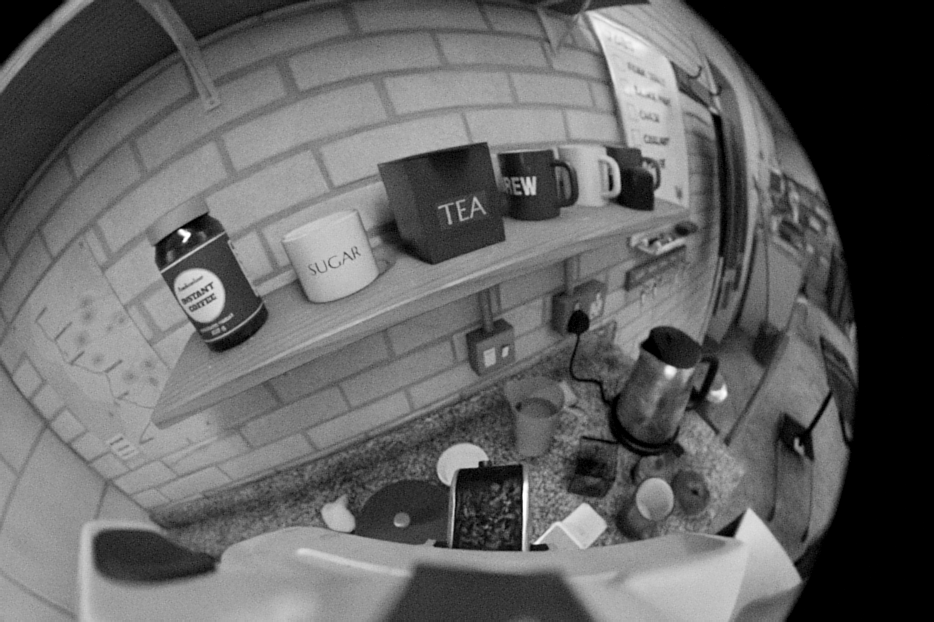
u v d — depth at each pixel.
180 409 0.255
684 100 0.252
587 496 0.423
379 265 0.344
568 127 0.344
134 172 0.254
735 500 0.596
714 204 0.501
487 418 0.642
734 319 1.207
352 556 0.101
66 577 0.259
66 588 0.241
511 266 0.258
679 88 0.225
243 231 0.356
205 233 0.237
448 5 0.192
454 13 0.203
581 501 0.422
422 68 0.269
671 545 0.062
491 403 0.635
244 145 0.288
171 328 0.399
